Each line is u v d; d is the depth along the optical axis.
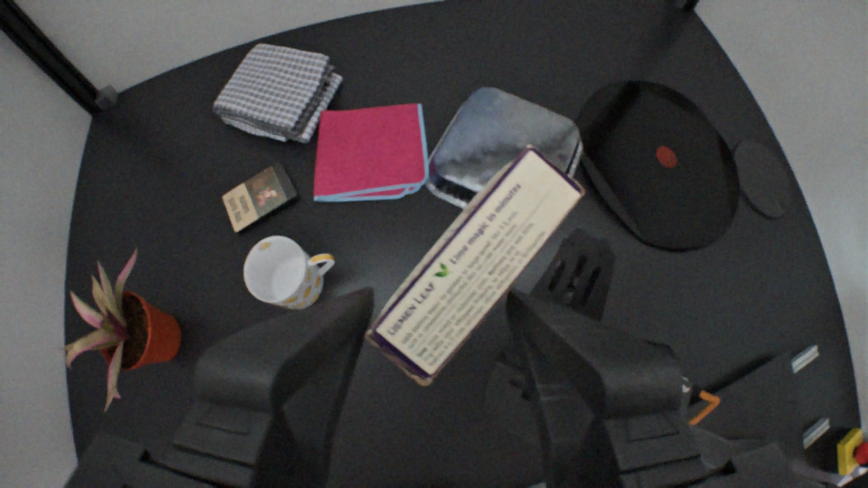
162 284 0.495
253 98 0.525
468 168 0.514
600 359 0.076
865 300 0.427
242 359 0.071
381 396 0.458
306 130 0.555
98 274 0.495
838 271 0.496
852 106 0.399
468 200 0.528
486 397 0.227
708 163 0.574
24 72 0.385
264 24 0.628
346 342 0.121
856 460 0.332
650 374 0.068
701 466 0.054
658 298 0.502
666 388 0.067
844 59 0.384
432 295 0.121
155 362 0.422
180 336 0.465
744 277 0.513
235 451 0.058
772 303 0.498
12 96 0.362
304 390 0.105
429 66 0.628
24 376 0.336
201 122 0.590
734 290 0.506
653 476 0.054
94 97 0.575
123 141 0.581
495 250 0.123
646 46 0.669
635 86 0.623
